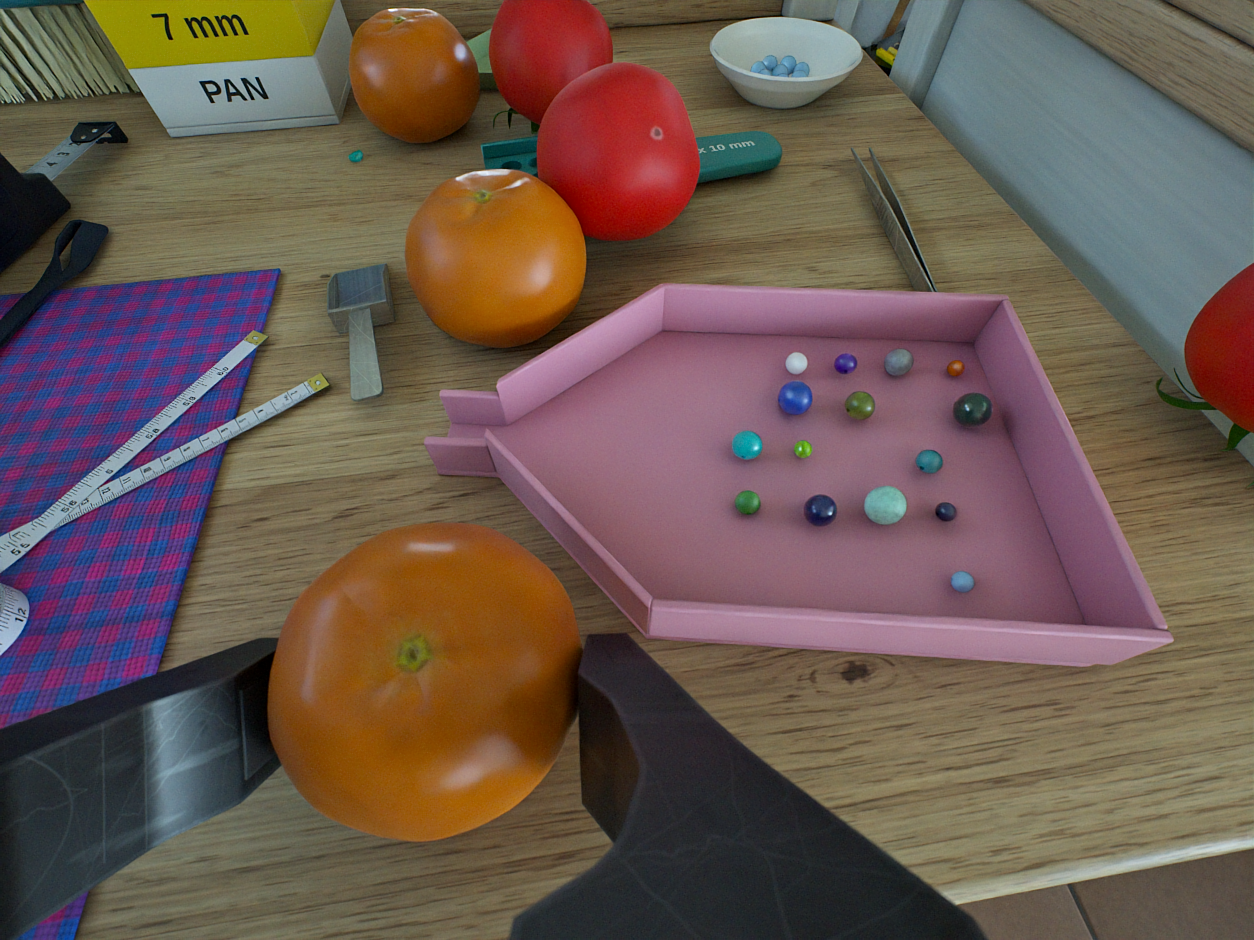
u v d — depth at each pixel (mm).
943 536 167
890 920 51
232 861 127
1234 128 216
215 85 296
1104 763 136
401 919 121
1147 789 133
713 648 152
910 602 156
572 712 115
